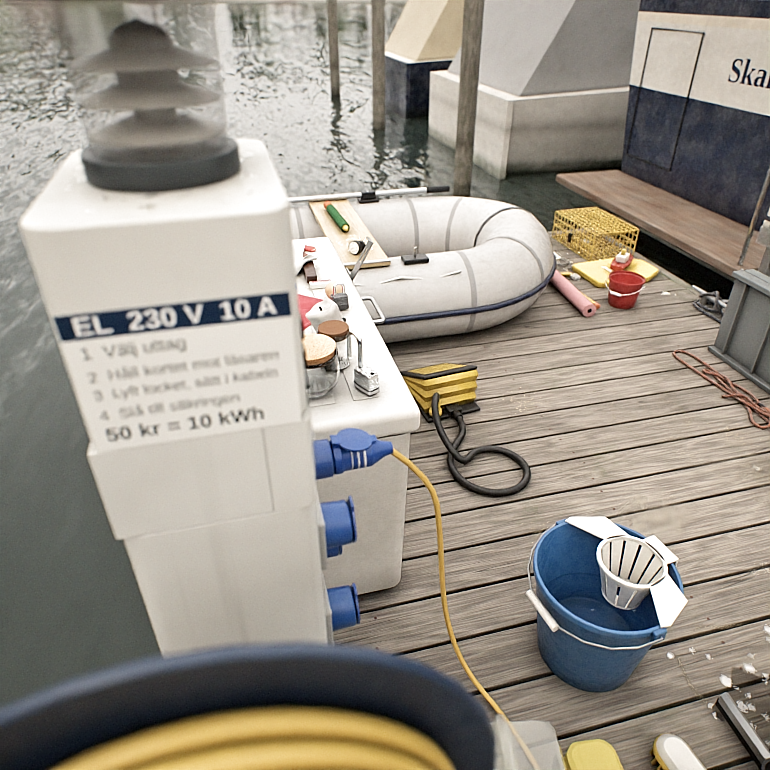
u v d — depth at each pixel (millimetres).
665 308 2781
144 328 542
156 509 652
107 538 2223
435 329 2414
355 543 1335
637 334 2575
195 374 579
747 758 1172
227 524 688
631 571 1333
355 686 391
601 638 1131
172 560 695
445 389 2056
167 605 731
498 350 2466
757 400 2146
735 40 3682
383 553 1377
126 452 605
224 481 655
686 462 1883
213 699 361
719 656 1340
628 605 1247
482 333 2586
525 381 2272
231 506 675
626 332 2590
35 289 4055
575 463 1880
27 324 3635
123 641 1873
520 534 1641
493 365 2368
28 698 328
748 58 3611
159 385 575
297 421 637
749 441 1969
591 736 1197
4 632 1901
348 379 1246
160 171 548
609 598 1267
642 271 3063
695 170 4137
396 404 1177
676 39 4142
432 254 2440
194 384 584
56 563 2128
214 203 530
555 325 2645
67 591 2029
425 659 1335
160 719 359
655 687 1281
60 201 537
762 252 3411
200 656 340
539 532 1655
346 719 384
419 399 2099
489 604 1454
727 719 1217
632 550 1293
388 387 1227
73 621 1933
